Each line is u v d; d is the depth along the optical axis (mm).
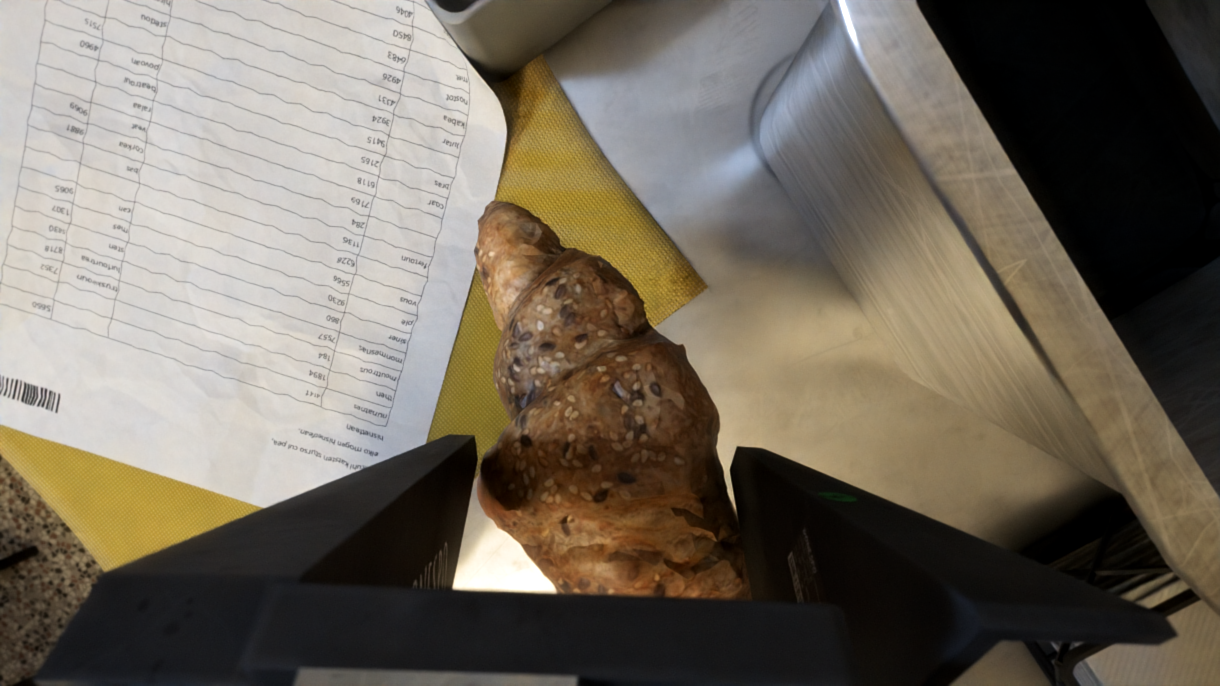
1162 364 195
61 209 270
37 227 271
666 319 263
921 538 84
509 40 219
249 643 56
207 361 274
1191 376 184
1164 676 232
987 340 158
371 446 275
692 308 262
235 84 258
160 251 269
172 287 271
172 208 267
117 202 268
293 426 276
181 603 59
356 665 51
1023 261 109
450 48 242
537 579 281
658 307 261
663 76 251
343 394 273
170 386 277
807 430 266
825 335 260
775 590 122
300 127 259
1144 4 218
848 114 152
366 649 52
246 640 56
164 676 54
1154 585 230
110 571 61
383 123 257
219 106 260
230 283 269
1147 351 205
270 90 258
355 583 76
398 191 260
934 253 155
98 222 270
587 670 51
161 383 277
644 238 258
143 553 289
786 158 222
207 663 55
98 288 274
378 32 252
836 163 179
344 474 278
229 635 57
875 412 263
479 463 274
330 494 93
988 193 107
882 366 261
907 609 74
